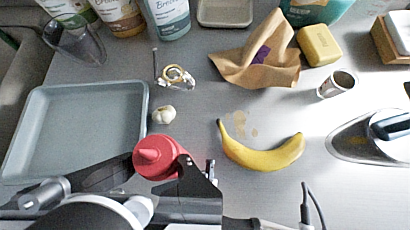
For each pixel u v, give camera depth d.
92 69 0.419
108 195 0.086
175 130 0.352
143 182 0.320
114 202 0.080
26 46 0.487
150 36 0.446
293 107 0.355
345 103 0.351
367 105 0.347
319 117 0.344
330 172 0.308
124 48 0.437
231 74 0.373
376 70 0.373
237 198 0.302
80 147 0.348
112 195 0.086
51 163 0.340
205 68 0.401
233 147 0.305
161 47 0.431
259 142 0.334
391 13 0.365
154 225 0.092
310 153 0.321
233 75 0.380
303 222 0.140
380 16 0.378
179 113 0.365
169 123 0.355
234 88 0.378
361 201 0.290
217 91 0.378
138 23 0.426
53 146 0.353
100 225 0.067
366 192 0.294
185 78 0.339
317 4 0.362
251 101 0.365
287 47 0.409
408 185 0.295
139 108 0.371
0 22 0.520
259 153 0.297
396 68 0.372
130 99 0.381
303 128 0.338
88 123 0.366
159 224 0.092
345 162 0.312
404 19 0.372
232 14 0.453
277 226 0.156
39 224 0.065
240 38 0.427
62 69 0.424
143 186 0.318
